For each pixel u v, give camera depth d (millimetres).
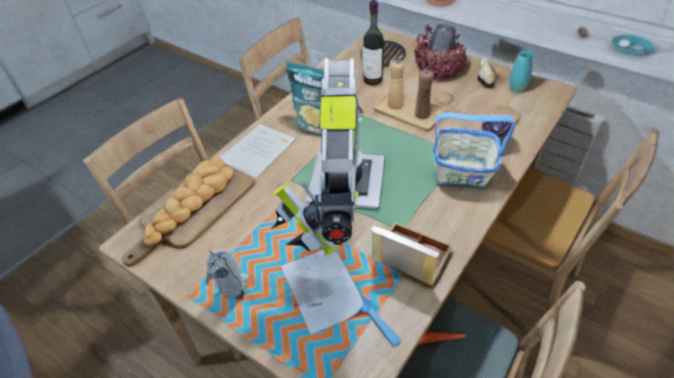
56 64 3025
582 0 1739
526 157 1553
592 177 2149
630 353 1883
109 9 3161
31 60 2900
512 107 1724
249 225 1406
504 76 1850
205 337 1984
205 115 2958
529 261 1675
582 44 1681
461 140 1493
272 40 2040
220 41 3077
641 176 1412
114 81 3229
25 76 2908
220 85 3162
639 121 1885
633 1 1654
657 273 2114
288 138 1652
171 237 1364
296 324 1190
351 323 1187
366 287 1253
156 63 3359
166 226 1349
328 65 1090
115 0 3170
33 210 2485
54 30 2939
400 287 1251
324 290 1250
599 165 2094
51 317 2074
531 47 1945
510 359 1410
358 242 1351
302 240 1120
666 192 2001
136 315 2064
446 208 1423
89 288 2162
